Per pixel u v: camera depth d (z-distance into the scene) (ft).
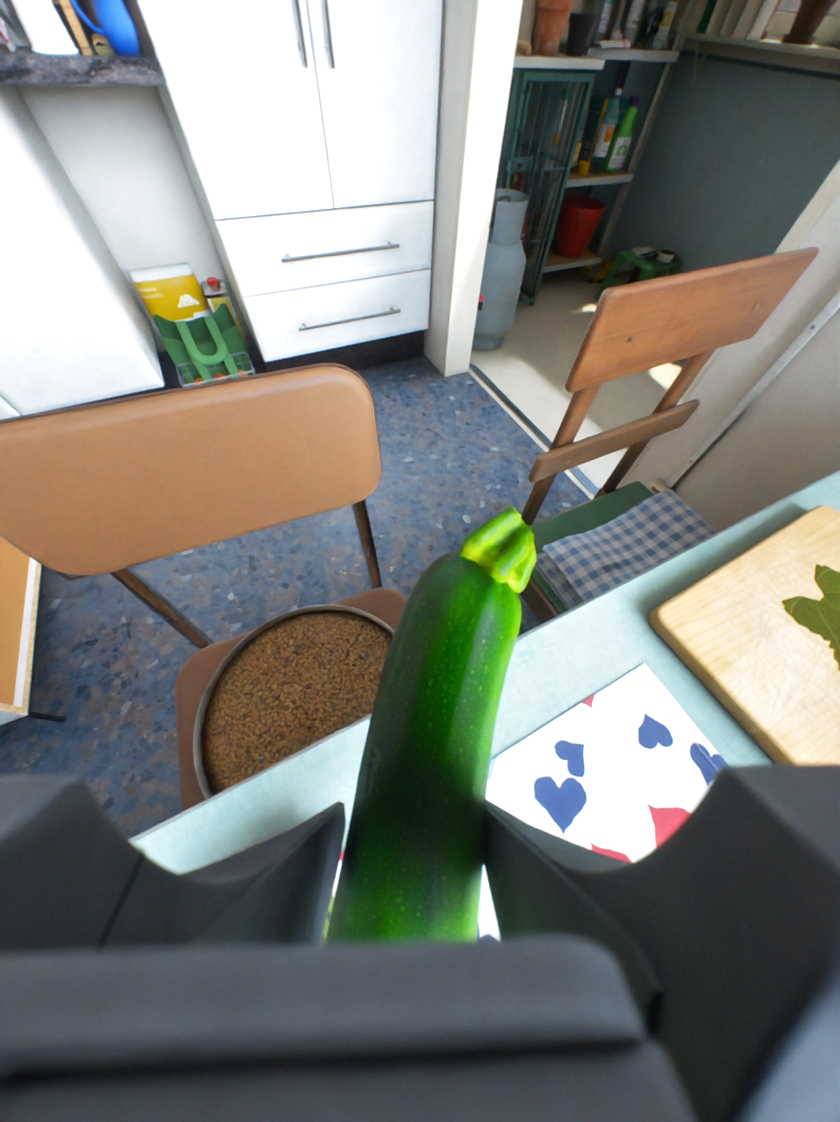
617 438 1.928
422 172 4.086
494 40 3.185
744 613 0.932
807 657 0.876
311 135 3.483
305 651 1.789
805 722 0.794
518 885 0.262
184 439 1.034
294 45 3.044
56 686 3.064
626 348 1.375
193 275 4.935
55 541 1.101
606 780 0.757
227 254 3.885
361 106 3.485
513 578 0.318
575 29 4.633
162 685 3.111
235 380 1.010
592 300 7.593
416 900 0.306
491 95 3.455
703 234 6.759
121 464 1.016
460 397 5.540
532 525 2.412
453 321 5.111
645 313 1.273
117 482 1.048
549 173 6.345
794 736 0.777
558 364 6.186
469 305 5.034
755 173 5.881
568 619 0.954
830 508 1.151
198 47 2.848
